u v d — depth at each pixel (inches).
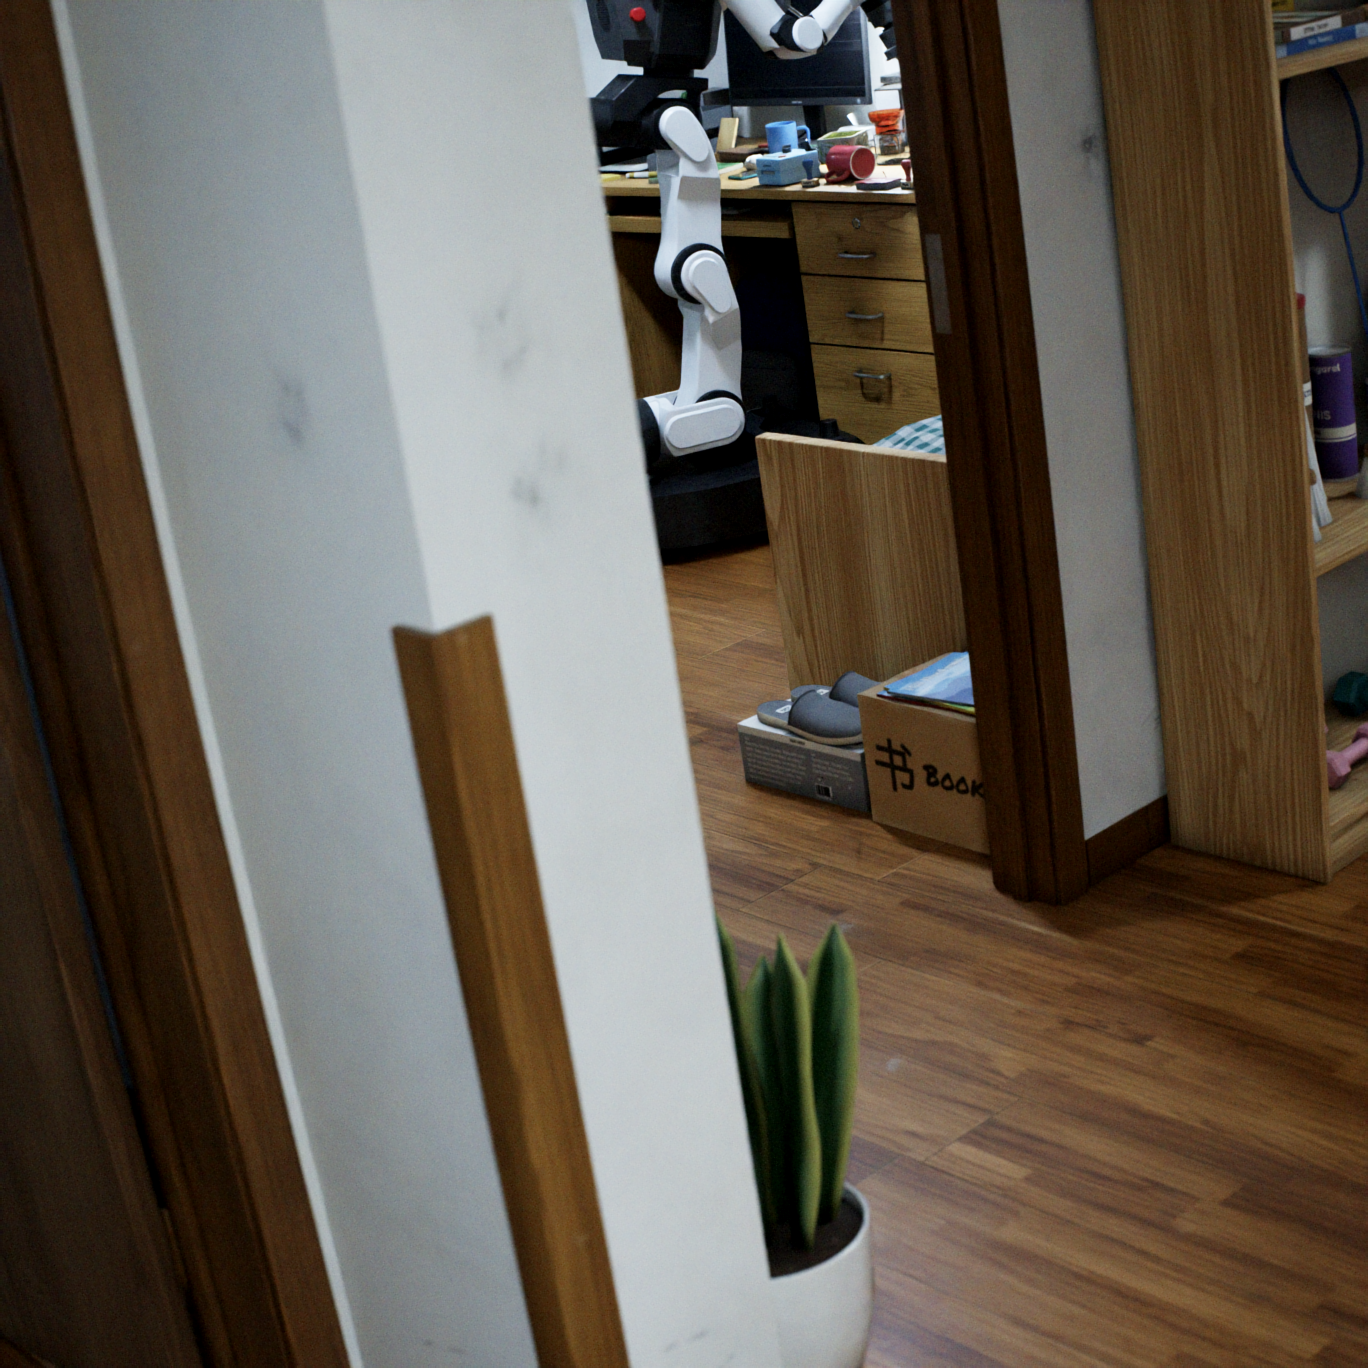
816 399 264.37
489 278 77.48
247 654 88.52
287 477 82.25
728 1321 92.65
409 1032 88.72
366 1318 100.27
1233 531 140.17
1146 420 142.37
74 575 89.39
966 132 131.30
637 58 214.03
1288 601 138.78
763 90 260.37
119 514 87.92
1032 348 136.13
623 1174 87.69
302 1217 98.38
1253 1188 114.24
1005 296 133.97
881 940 145.49
